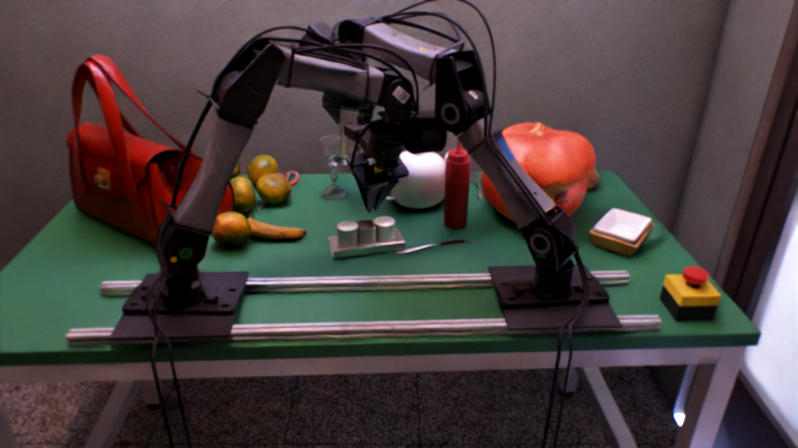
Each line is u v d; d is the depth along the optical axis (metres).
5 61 1.653
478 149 1.027
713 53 1.650
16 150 1.774
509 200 1.027
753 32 1.485
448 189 1.309
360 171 1.107
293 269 1.195
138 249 1.260
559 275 1.025
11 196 1.843
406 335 1.009
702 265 1.726
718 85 1.644
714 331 1.030
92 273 1.178
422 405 1.920
